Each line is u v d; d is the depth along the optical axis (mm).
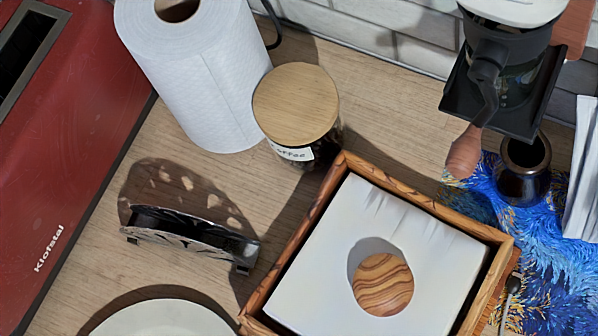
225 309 898
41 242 874
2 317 851
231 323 890
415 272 861
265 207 951
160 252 936
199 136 955
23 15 889
